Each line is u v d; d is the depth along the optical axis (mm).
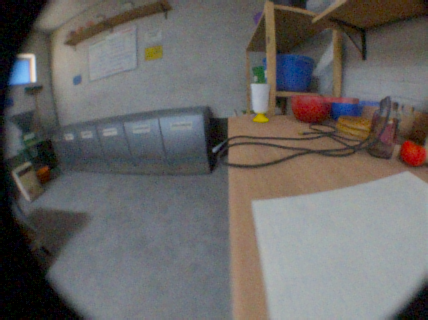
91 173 1673
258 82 1139
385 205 110
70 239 632
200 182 1642
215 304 503
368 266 61
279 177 190
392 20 252
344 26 431
